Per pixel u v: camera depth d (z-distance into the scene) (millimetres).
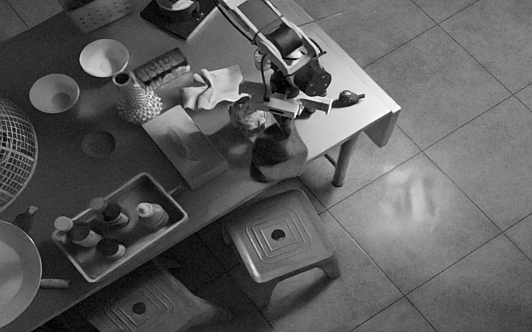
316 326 2101
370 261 2162
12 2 2547
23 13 2529
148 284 1723
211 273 2171
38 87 1545
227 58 1595
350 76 1566
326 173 2267
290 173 1484
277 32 1196
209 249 2197
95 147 1529
